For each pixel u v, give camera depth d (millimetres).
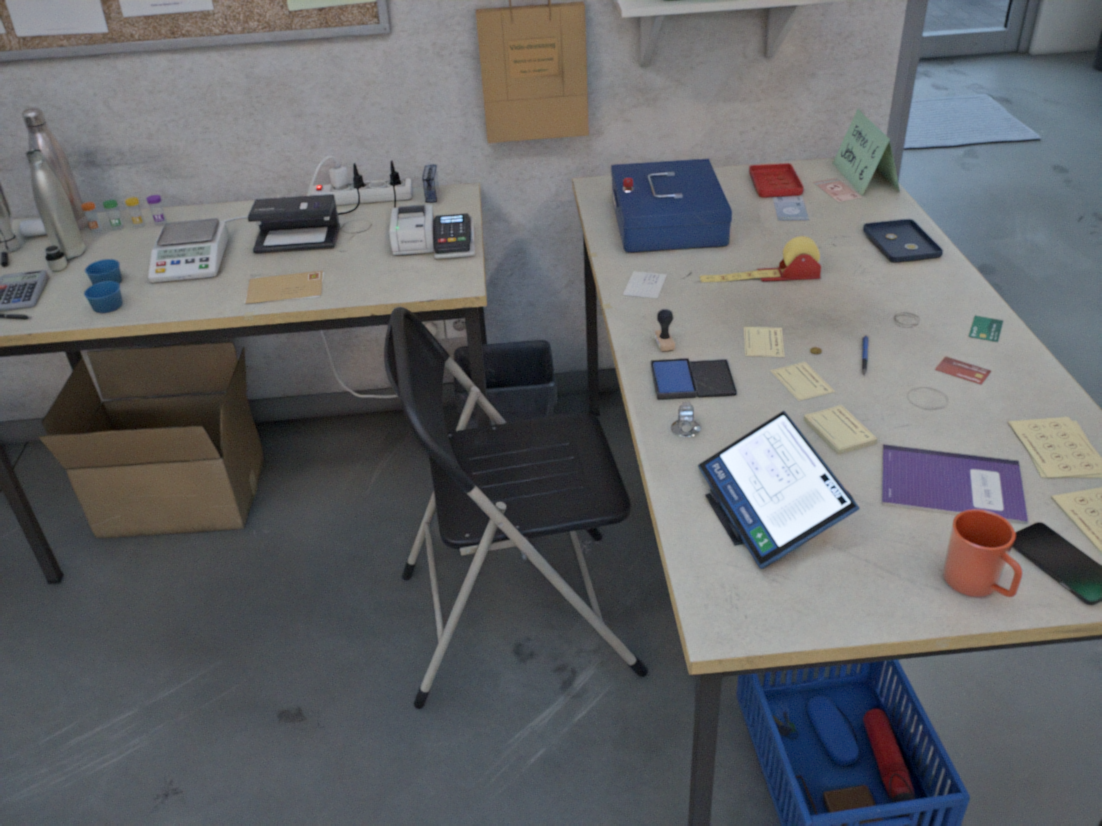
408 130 2586
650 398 1807
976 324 1952
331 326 2175
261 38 2406
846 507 1428
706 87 2583
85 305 2188
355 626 2383
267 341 2918
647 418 1760
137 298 2202
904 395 1778
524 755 2076
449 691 2217
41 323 2133
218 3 2358
